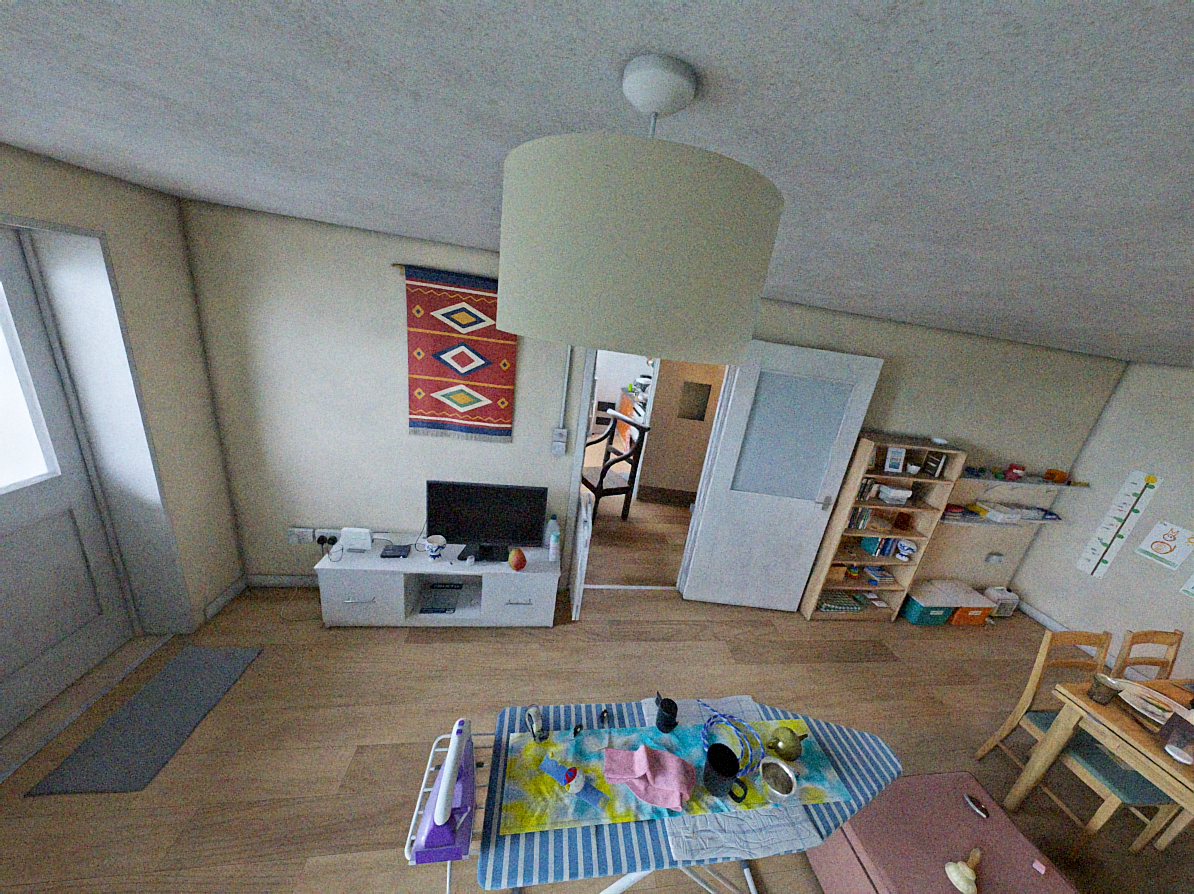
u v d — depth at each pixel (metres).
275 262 2.006
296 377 2.194
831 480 2.721
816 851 1.532
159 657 2.011
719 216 0.351
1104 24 0.299
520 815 0.888
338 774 1.643
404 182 1.030
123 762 1.574
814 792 1.022
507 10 0.376
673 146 0.323
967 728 2.288
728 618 2.898
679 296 0.364
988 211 0.670
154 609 2.085
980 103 0.407
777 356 2.456
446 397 2.339
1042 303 1.362
